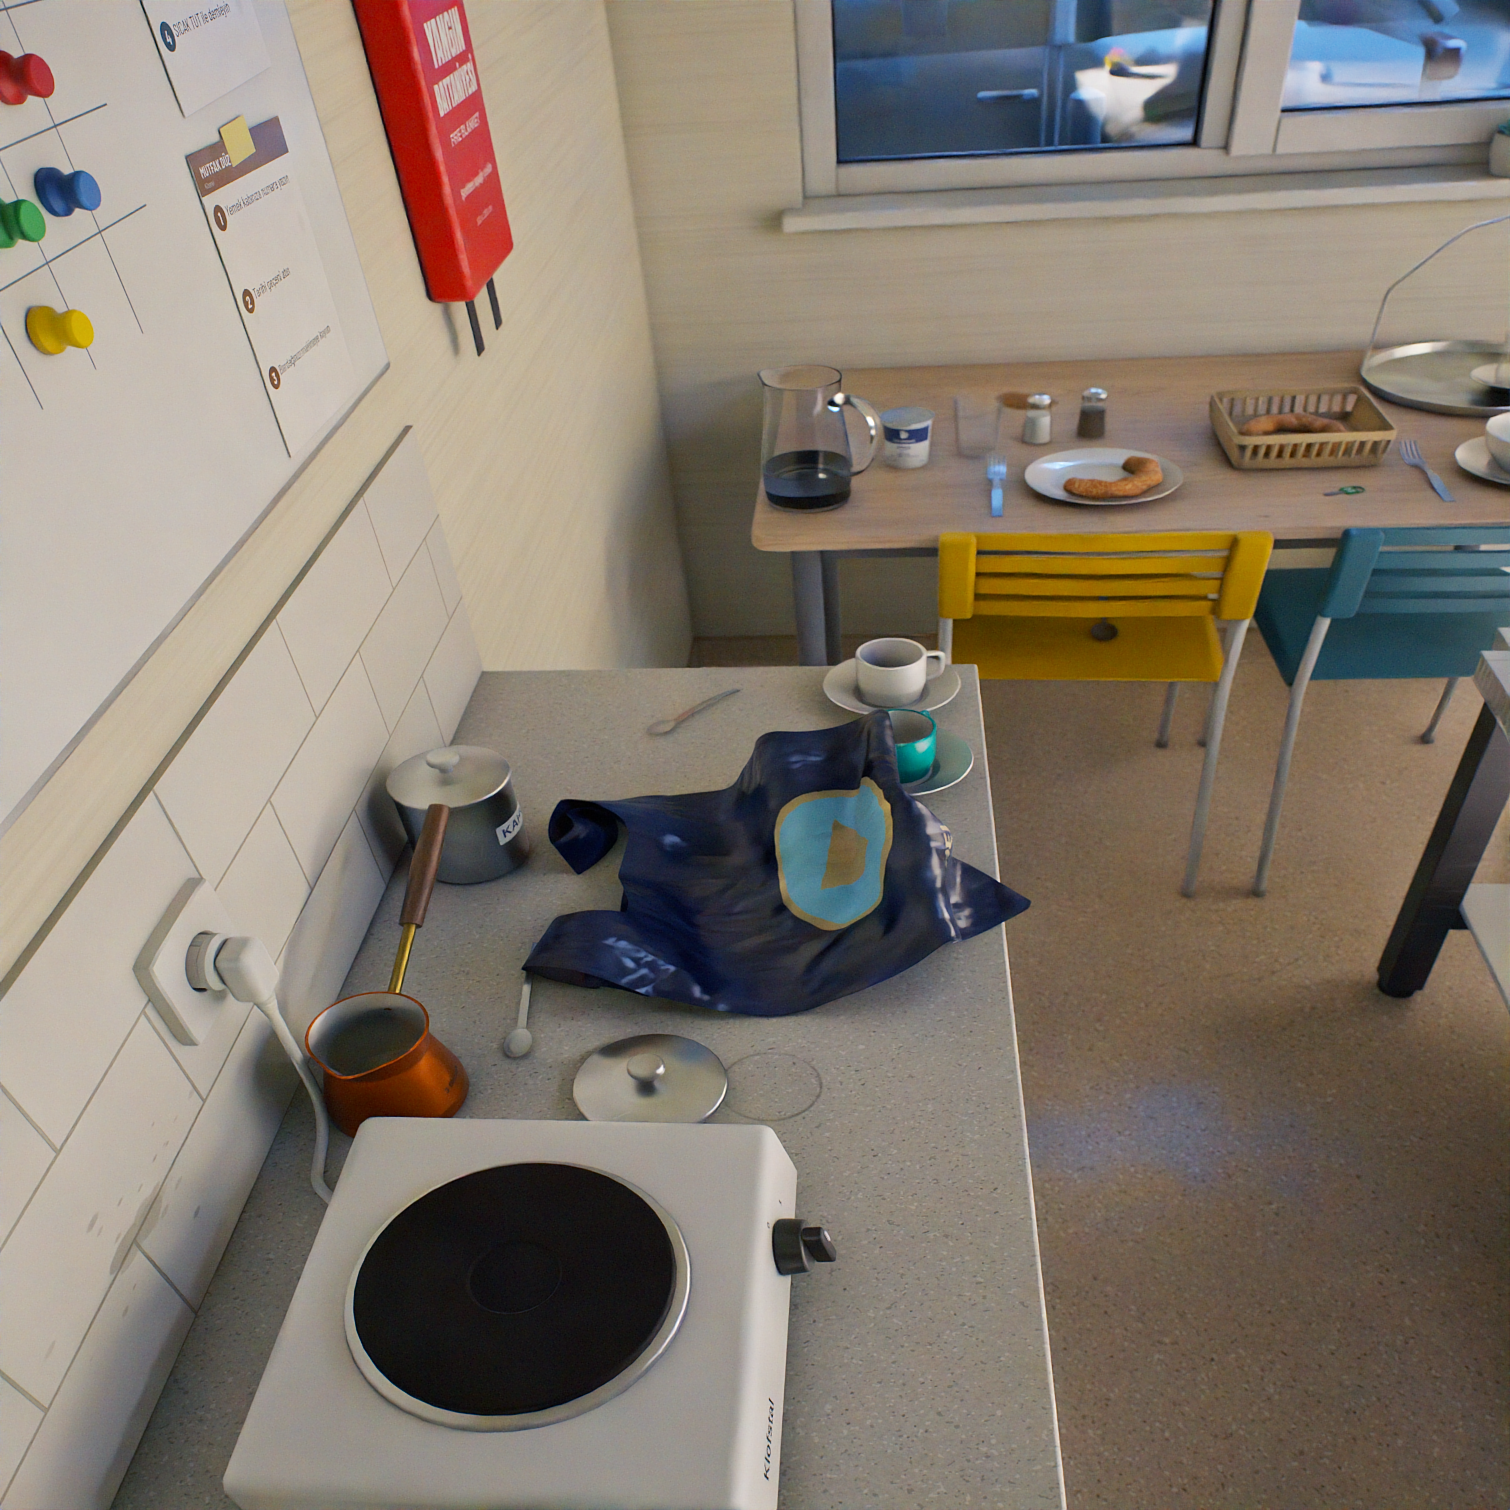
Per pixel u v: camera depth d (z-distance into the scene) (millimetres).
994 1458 691
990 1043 916
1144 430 2082
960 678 1284
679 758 1209
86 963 684
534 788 1187
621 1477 633
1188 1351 1588
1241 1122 1846
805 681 1298
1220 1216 1731
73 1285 670
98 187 649
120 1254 711
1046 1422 705
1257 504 1855
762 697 1280
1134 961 2105
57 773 672
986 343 2340
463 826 1039
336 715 995
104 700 688
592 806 1136
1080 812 2411
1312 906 2178
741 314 2334
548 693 1311
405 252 1165
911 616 2771
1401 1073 1895
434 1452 648
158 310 740
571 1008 968
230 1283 804
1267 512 1834
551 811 1158
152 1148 743
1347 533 1738
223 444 810
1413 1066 1904
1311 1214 1724
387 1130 809
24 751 622
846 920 999
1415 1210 1719
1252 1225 1717
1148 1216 1738
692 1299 705
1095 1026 2003
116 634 696
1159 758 2524
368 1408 668
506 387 1470
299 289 913
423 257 1192
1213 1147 1816
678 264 2279
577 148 1820
